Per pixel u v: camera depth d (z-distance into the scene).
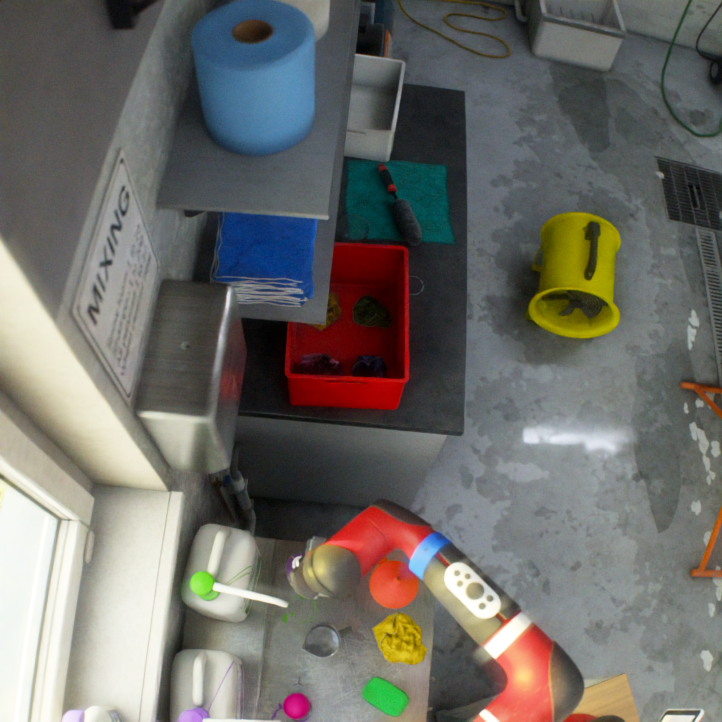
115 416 1.052
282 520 2.756
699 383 3.002
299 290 1.416
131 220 0.998
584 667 2.598
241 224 1.445
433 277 2.083
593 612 2.667
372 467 2.293
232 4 1.022
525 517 2.784
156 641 1.357
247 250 1.425
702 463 2.878
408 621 1.751
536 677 1.093
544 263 2.862
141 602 1.380
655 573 2.721
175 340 1.188
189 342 1.187
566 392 2.963
